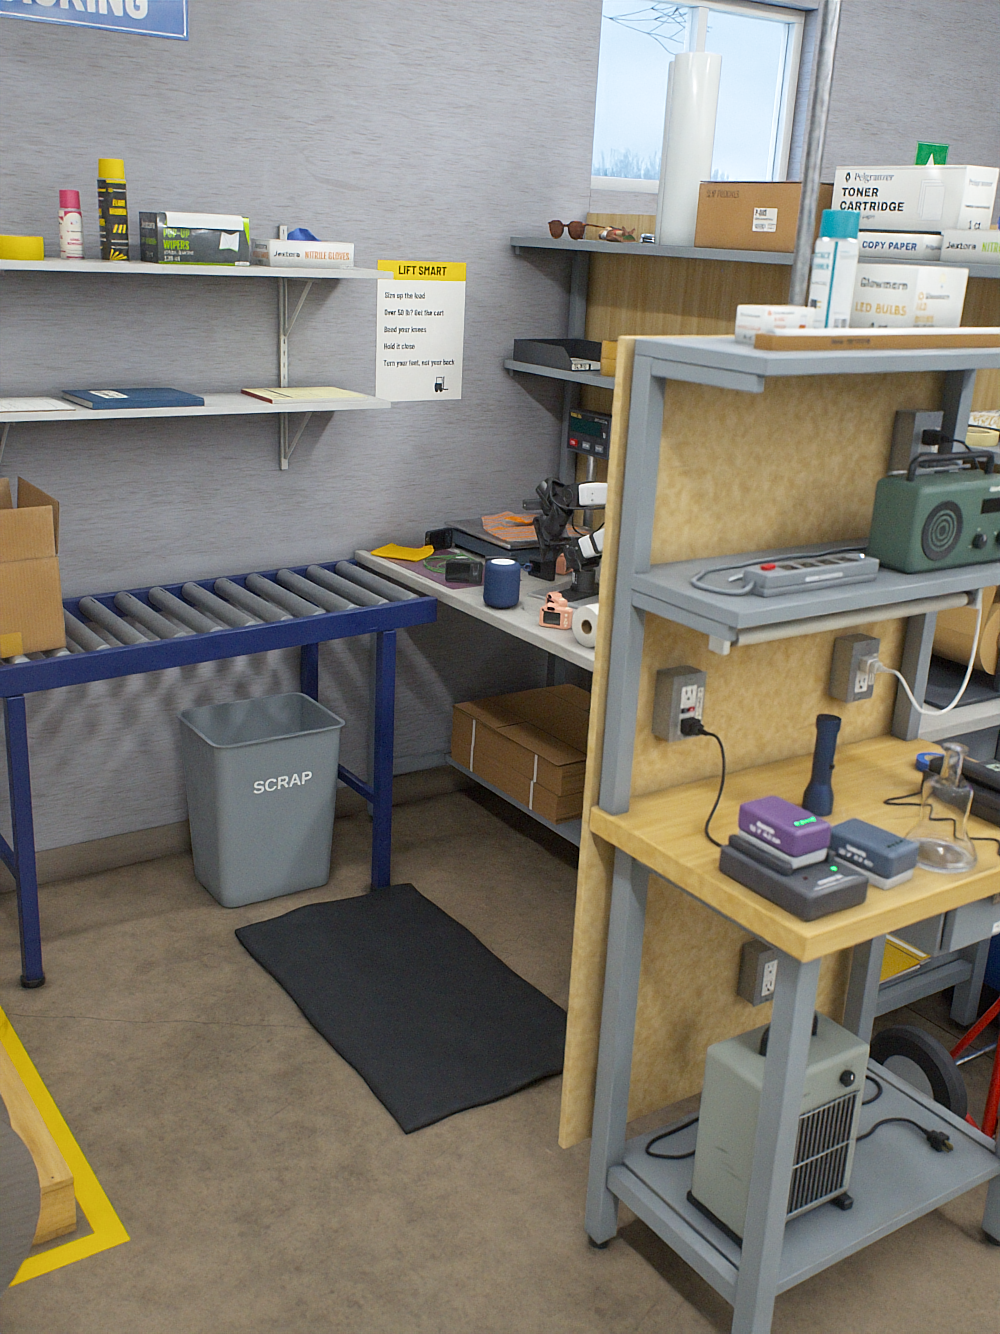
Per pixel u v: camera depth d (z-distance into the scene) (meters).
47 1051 3.045
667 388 2.106
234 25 3.408
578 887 2.339
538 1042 3.144
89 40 3.230
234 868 3.657
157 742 3.866
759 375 1.838
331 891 3.824
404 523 4.121
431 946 3.542
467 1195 2.659
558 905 3.809
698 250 3.363
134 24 3.273
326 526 3.971
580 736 4.035
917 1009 3.385
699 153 3.428
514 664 4.530
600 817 2.256
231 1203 2.608
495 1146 2.804
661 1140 2.553
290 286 3.691
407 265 3.871
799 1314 2.412
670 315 3.904
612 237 3.769
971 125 5.013
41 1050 3.048
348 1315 2.358
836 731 2.240
